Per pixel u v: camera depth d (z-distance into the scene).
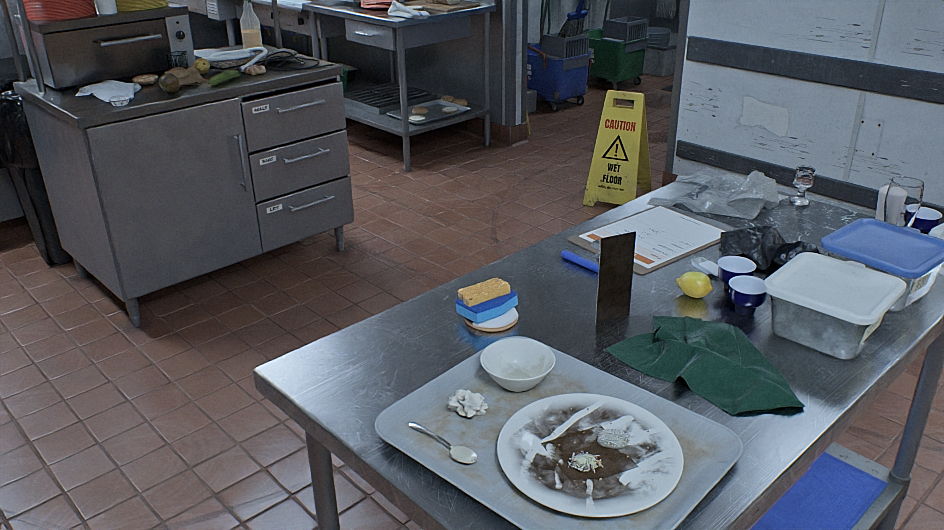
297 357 1.382
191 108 3.022
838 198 3.701
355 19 4.664
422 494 1.076
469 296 1.452
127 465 2.475
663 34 6.963
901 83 3.344
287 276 3.609
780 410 1.229
